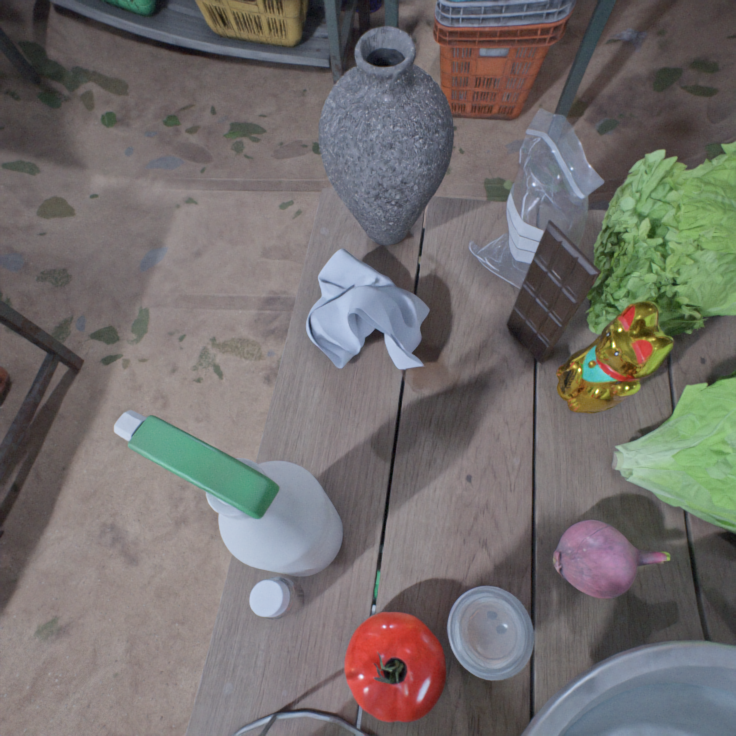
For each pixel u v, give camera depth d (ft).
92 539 3.985
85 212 5.376
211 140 5.799
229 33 5.099
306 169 5.568
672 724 1.139
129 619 3.737
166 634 3.686
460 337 1.914
